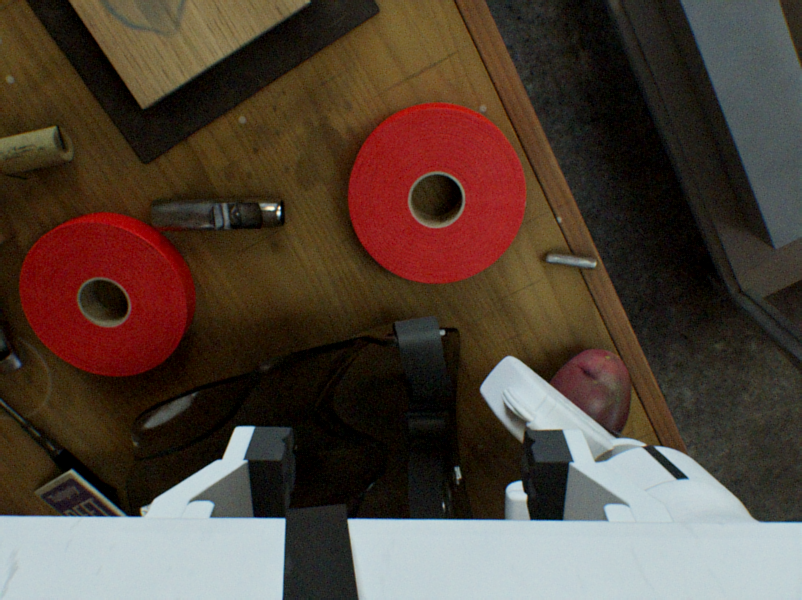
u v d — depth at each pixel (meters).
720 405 1.653
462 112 0.498
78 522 0.139
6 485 0.664
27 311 0.564
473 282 0.577
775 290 1.390
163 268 0.547
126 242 0.539
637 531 0.136
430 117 0.499
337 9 0.494
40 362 0.612
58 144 0.516
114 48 0.488
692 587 0.123
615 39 1.342
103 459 0.651
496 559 0.129
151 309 0.561
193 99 0.519
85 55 0.508
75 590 0.122
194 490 0.160
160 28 0.482
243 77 0.513
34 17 0.502
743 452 1.703
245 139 0.534
